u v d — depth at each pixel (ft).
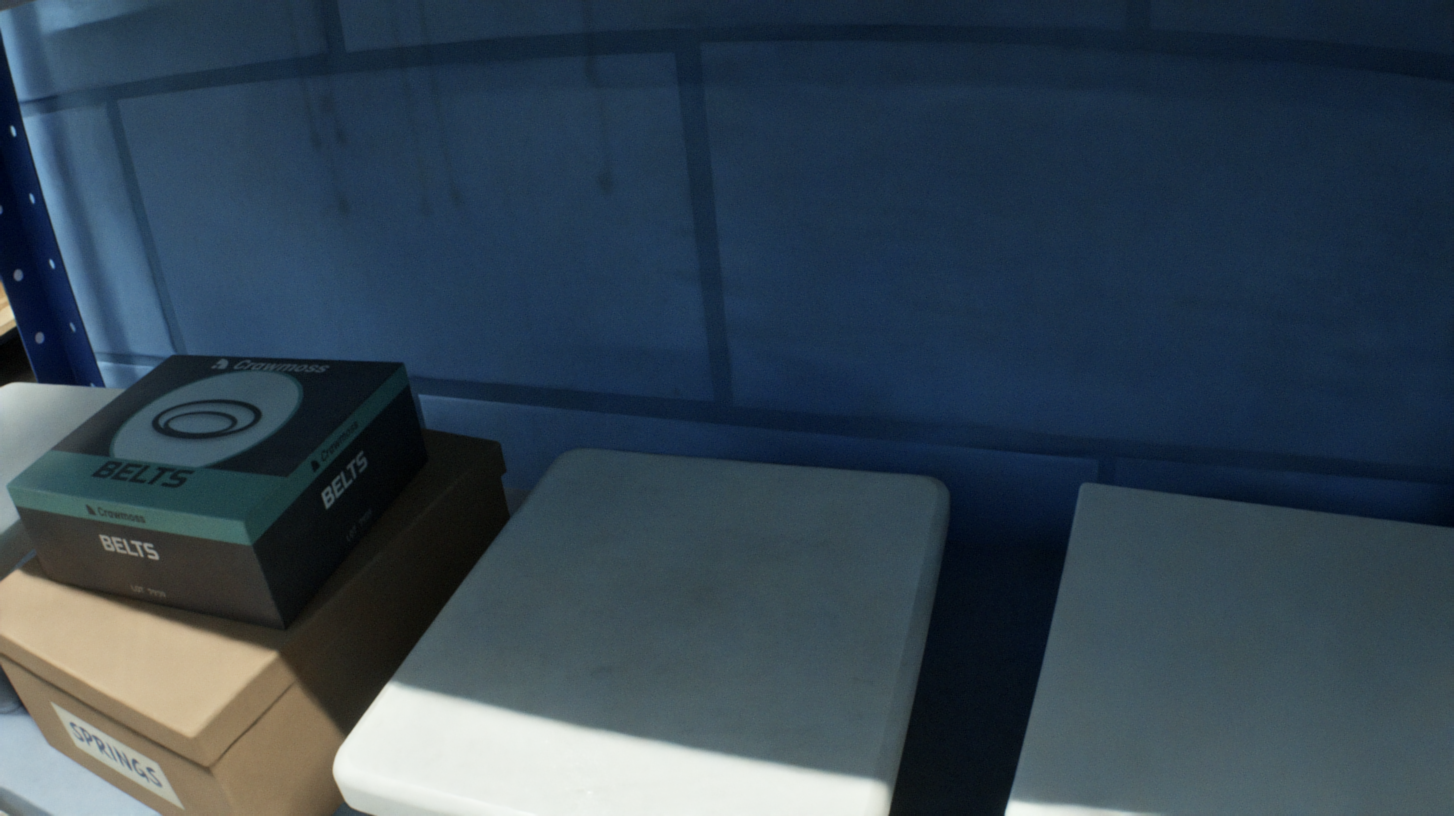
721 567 1.250
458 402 2.012
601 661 1.121
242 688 1.112
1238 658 1.017
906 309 1.620
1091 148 1.406
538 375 1.917
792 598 1.188
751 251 1.656
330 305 1.999
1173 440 1.578
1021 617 1.524
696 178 1.631
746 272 1.677
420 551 1.403
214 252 2.036
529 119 1.666
